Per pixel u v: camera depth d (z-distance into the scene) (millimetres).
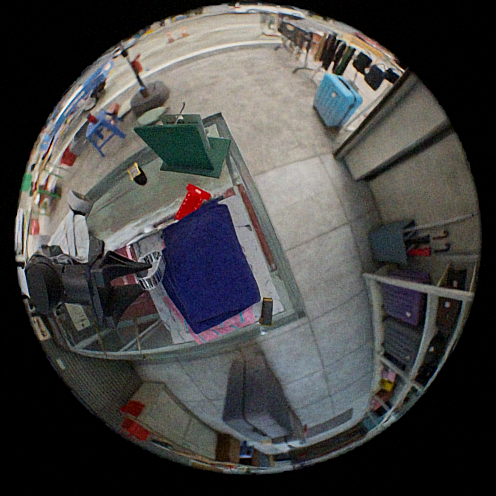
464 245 312
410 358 633
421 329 653
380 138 808
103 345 365
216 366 1308
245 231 381
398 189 987
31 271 50
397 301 944
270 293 376
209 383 1298
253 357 1313
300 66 1443
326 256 1346
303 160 1377
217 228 337
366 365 1294
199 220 348
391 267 1241
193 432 908
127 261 243
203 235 331
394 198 1075
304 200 1364
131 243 372
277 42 1487
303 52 1422
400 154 797
